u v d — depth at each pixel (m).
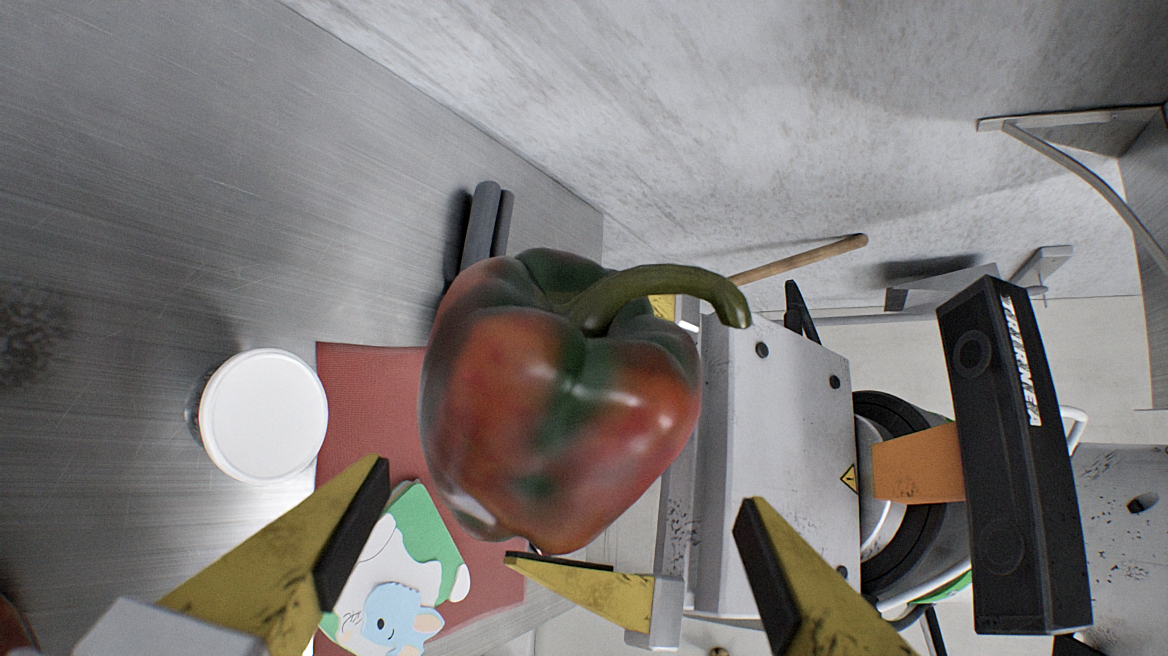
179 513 0.282
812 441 0.190
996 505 0.136
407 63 0.446
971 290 0.167
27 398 0.210
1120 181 0.491
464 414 0.111
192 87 0.295
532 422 0.109
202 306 0.308
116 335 0.257
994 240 0.757
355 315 0.421
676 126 0.542
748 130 0.535
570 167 0.660
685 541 0.163
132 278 0.267
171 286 0.289
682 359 0.124
